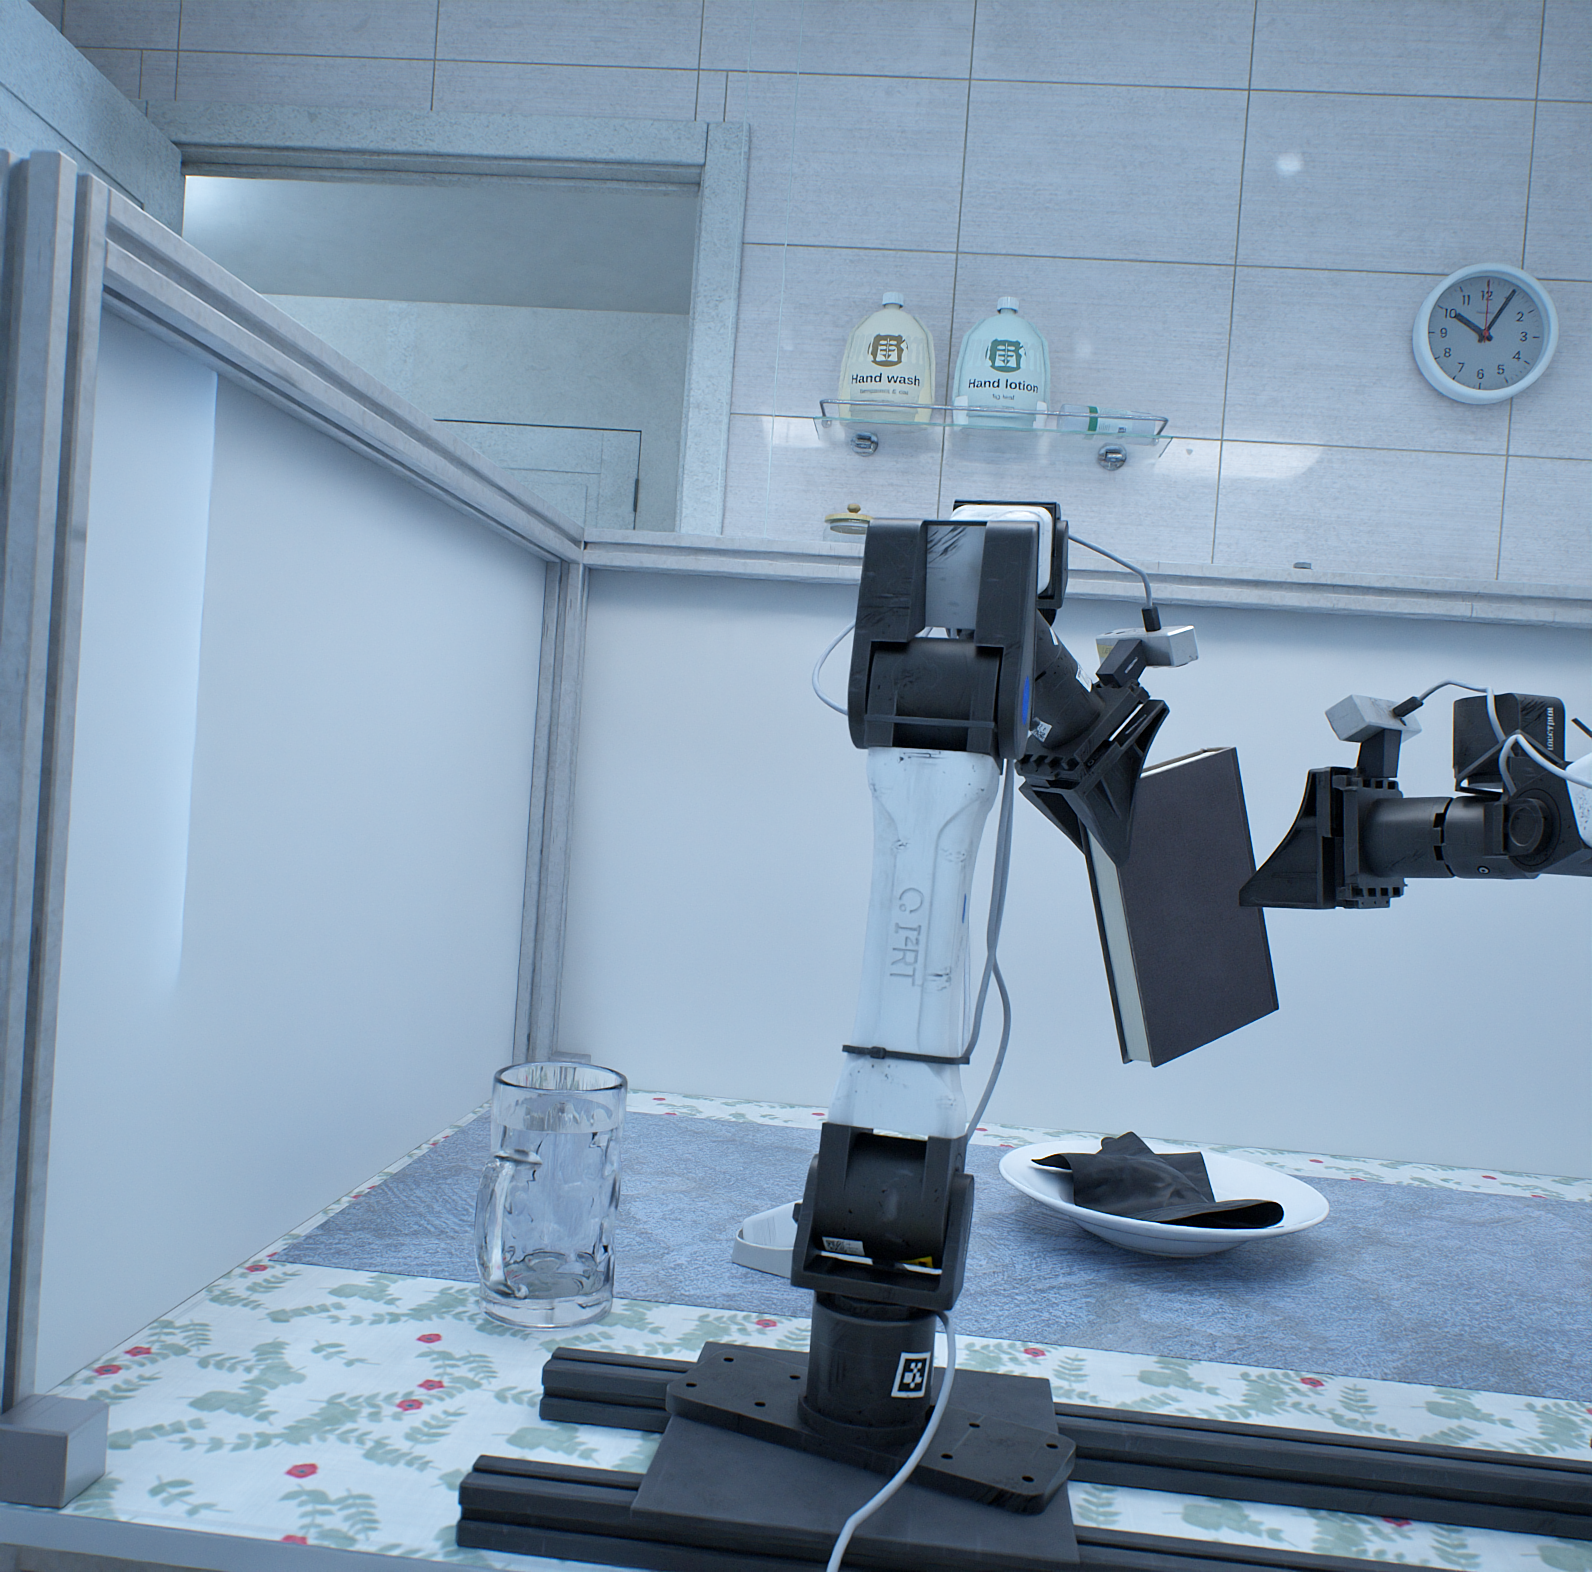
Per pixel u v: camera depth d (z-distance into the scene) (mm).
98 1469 700
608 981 1646
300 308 4097
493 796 1481
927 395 2044
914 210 2129
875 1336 697
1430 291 2075
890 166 2130
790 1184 1302
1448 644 1554
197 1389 807
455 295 3992
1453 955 1558
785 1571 651
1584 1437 880
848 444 2141
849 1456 695
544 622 1606
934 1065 727
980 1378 810
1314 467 2091
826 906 1621
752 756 1626
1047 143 2112
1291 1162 1527
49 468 670
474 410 4064
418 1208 1155
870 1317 703
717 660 1629
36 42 1808
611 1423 796
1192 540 2106
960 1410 743
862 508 2141
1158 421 2107
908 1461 653
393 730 1206
